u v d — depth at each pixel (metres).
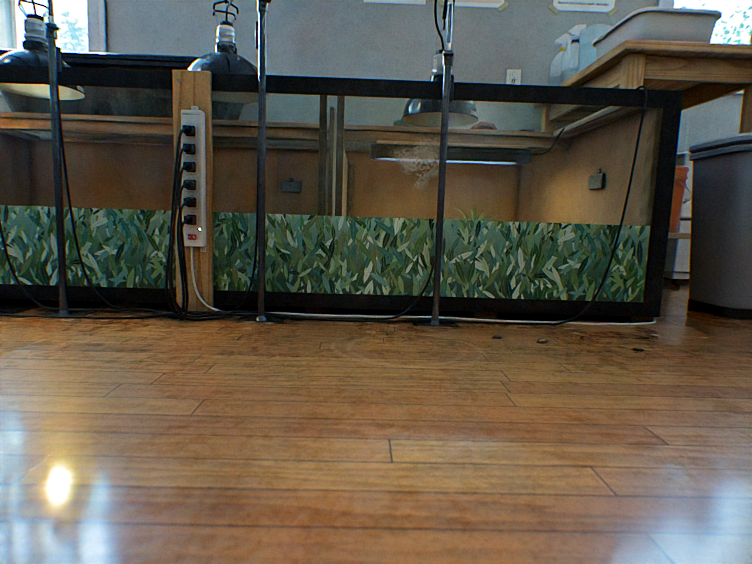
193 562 0.368
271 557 0.376
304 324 1.201
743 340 1.180
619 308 1.344
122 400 0.679
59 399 0.676
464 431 0.614
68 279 1.306
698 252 1.582
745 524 0.438
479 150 1.896
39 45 1.349
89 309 1.265
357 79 1.256
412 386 0.775
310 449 0.553
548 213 2.122
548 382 0.817
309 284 1.320
